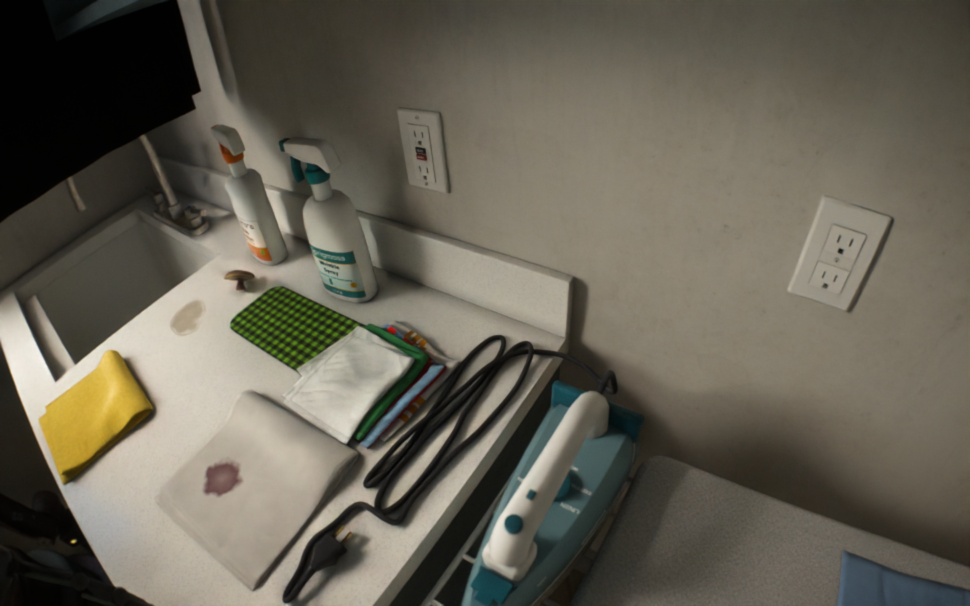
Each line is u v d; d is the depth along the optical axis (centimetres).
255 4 59.8
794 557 39.6
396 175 66.3
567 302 60.6
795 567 38.7
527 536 34.5
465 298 71.6
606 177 48.8
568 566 43.5
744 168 39.8
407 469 50.9
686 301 52.3
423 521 46.0
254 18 61.7
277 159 80.8
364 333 65.8
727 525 43.6
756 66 33.8
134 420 56.0
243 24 63.8
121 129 63.3
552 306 62.4
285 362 64.0
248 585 40.1
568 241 56.8
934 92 26.0
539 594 39.5
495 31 44.9
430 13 47.3
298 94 67.0
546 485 36.9
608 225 52.3
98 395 58.7
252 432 53.9
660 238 49.5
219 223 97.7
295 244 87.9
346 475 50.5
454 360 61.7
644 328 58.3
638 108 42.2
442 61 50.5
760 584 38.2
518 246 61.8
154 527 44.4
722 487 47.1
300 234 88.4
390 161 65.2
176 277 120.3
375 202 72.6
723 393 57.1
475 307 70.9
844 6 26.8
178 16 63.7
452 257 67.6
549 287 60.7
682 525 44.4
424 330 67.8
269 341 67.5
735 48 33.9
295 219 86.1
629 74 40.6
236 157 71.4
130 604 30.6
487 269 65.1
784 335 47.2
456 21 46.4
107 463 50.7
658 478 48.9
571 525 40.6
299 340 67.3
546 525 40.8
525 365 60.7
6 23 40.3
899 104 28.4
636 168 46.2
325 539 42.8
